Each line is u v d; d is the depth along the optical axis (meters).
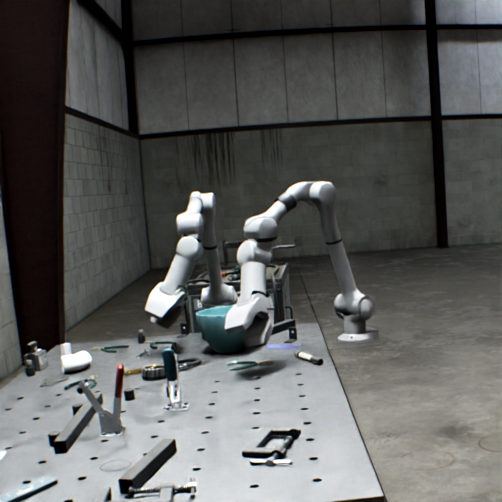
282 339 2.351
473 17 13.796
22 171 6.055
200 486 1.215
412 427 4.129
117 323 8.093
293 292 9.548
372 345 6.228
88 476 1.275
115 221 10.790
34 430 1.550
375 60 13.714
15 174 6.051
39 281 6.261
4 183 6.040
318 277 10.902
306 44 13.505
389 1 13.528
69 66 9.033
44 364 2.141
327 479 1.220
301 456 1.331
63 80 5.966
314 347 2.210
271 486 1.202
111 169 10.682
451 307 7.786
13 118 5.954
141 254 12.858
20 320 6.281
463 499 3.159
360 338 2.234
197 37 13.040
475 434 3.952
